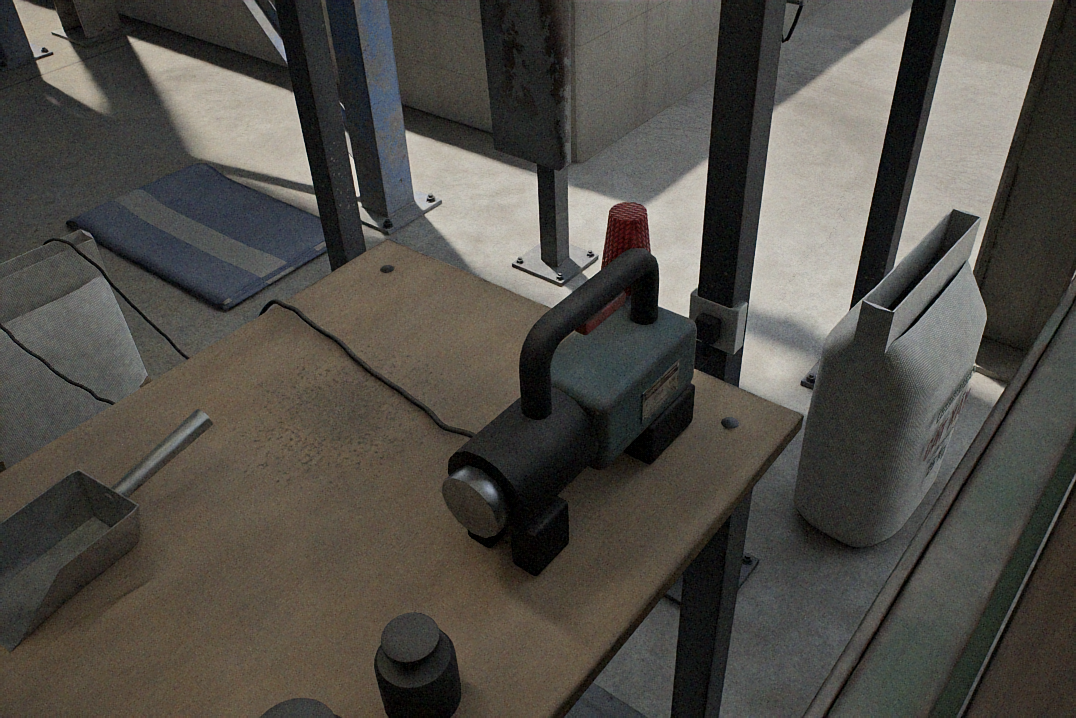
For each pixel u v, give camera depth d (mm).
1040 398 431
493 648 759
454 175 3170
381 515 874
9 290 1715
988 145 3193
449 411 982
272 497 897
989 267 2261
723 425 950
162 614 797
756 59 1170
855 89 3585
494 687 732
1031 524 403
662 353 841
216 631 781
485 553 835
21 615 800
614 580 806
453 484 751
